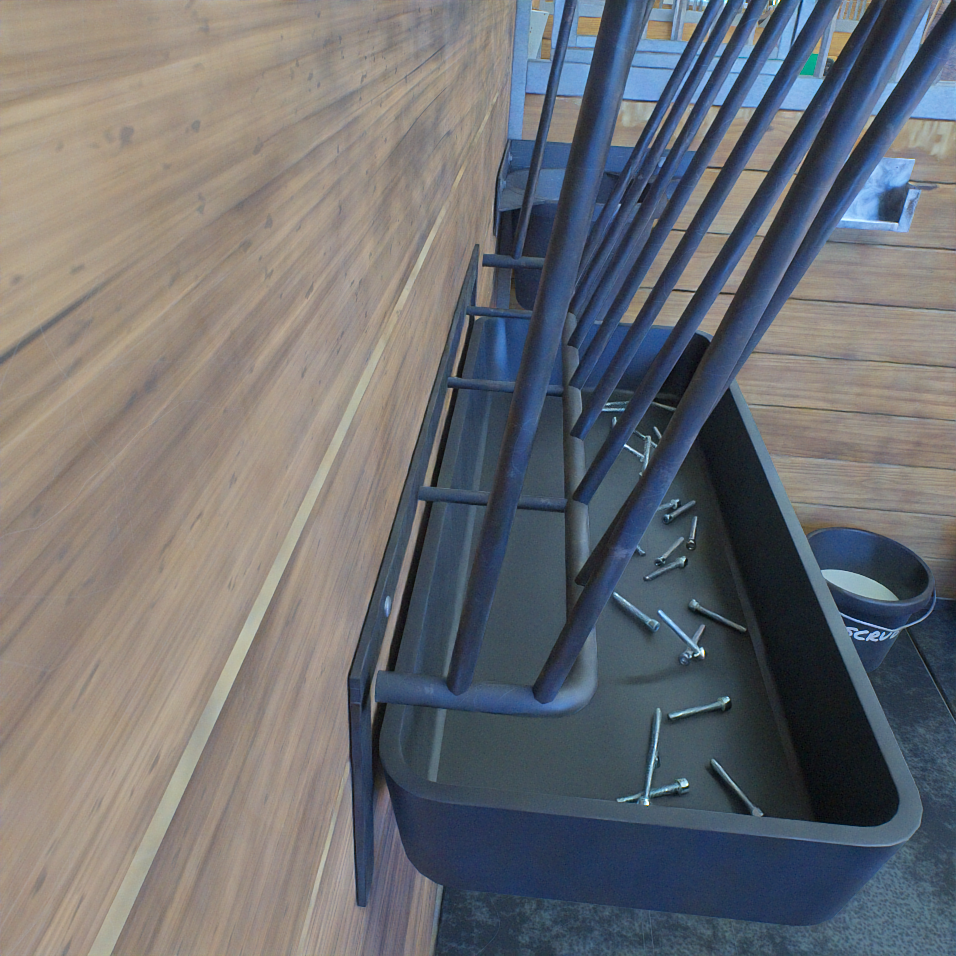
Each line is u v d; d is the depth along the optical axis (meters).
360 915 0.518
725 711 0.625
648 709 0.623
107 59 0.134
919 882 1.594
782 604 0.665
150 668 0.171
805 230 0.282
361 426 0.381
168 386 0.168
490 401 1.051
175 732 0.187
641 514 0.344
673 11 4.772
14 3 0.109
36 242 0.119
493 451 0.944
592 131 0.270
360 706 0.408
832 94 0.418
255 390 0.224
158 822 0.186
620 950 1.456
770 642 0.674
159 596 0.172
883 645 2.005
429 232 0.573
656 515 0.848
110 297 0.141
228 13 0.182
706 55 0.731
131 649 0.161
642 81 1.695
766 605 0.696
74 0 0.123
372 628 0.429
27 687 0.126
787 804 0.557
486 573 0.367
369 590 0.445
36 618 0.127
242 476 0.219
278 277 0.235
